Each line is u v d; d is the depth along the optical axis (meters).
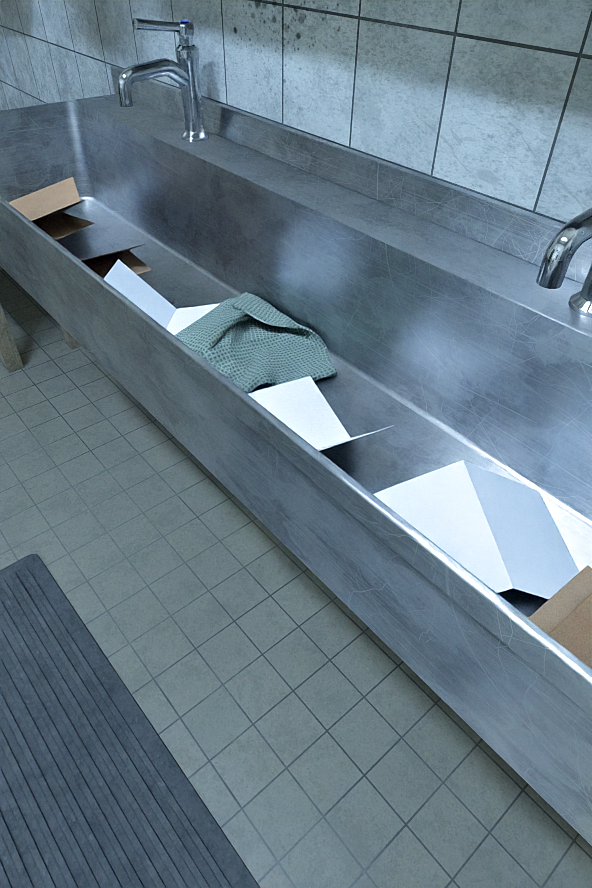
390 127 0.752
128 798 1.000
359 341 0.801
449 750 1.075
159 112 1.131
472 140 0.673
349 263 0.764
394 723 1.109
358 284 0.765
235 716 1.112
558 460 0.631
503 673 0.377
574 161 0.598
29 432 1.697
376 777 1.039
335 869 0.938
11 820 0.975
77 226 1.174
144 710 1.117
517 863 0.949
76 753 1.054
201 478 1.575
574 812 0.400
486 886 0.926
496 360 0.646
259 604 1.293
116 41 1.163
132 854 0.944
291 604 1.294
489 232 0.695
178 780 1.025
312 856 0.950
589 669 0.307
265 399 0.744
